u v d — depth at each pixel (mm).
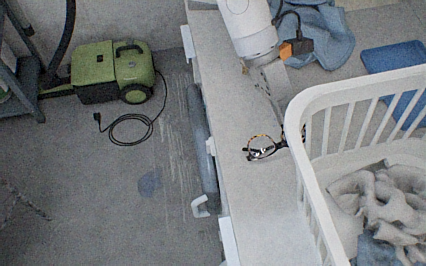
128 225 1637
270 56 666
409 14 961
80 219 1657
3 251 1598
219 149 785
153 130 1874
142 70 1812
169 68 2070
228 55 912
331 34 901
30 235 1629
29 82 1898
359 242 637
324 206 477
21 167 1795
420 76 584
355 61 890
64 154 1822
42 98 1978
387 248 626
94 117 1887
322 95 567
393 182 653
